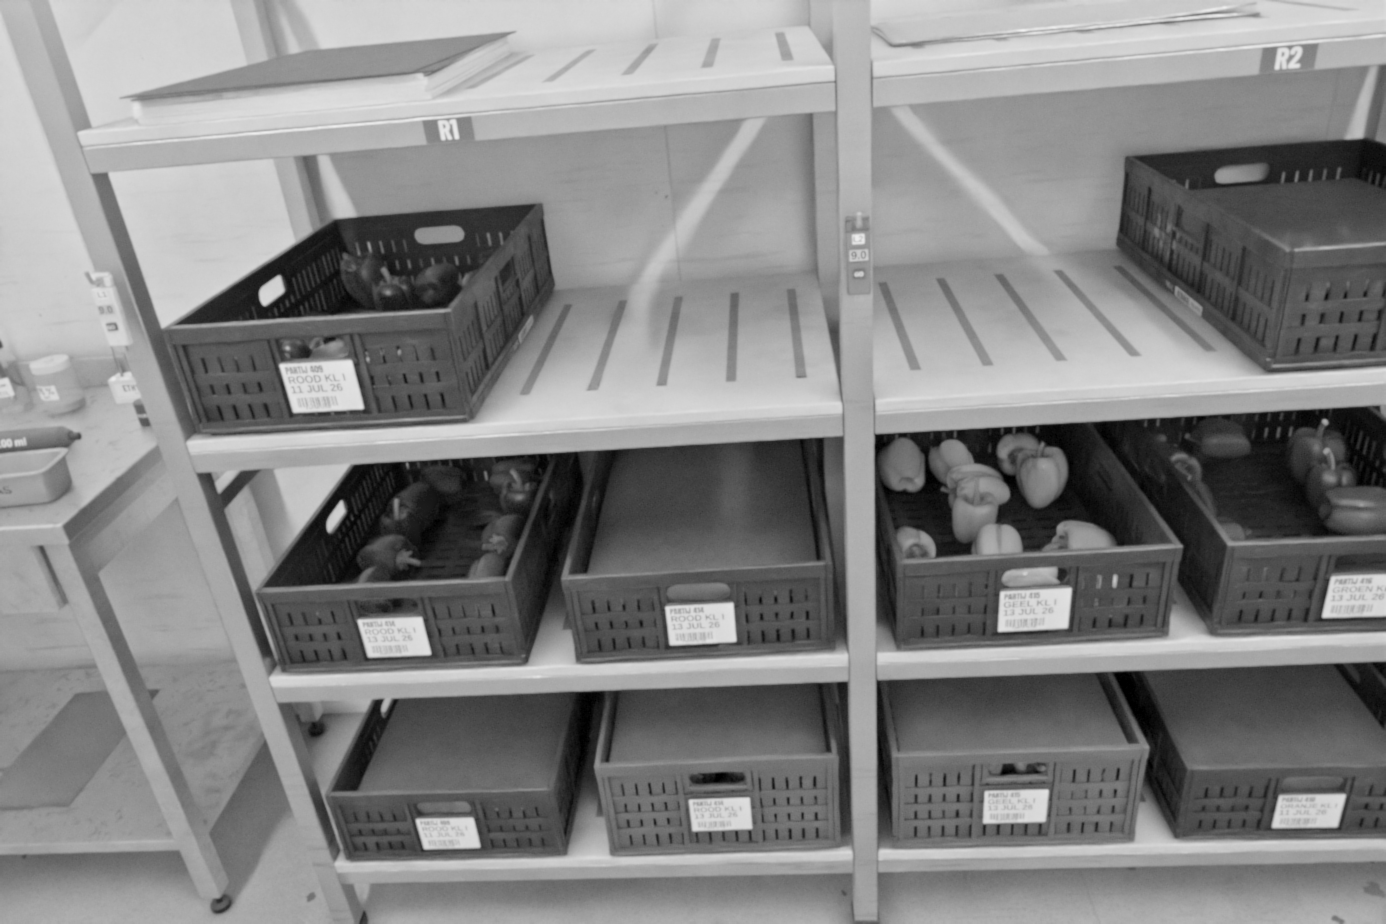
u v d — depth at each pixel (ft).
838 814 5.606
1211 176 5.789
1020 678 5.954
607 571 5.340
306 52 5.502
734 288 6.027
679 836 5.745
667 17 5.710
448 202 6.253
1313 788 5.404
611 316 5.768
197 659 8.027
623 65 4.503
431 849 5.896
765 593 4.966
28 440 5.870
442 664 5.234
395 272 6.295
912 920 6.044
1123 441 6.174
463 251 6.204
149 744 5.875
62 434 5.883
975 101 5.834
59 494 5.350
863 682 5.153
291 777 5.656
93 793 6.680
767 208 6.174
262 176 6.235
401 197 6.253
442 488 6.663
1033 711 5.700
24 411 6.558
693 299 5.910
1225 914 5.896
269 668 5.359
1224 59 3.741
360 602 5.309
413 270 6.281
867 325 4.280
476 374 4.704
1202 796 5.435
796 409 4.474
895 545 4.935
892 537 5.002
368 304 6.124
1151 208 5.494
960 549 5.754
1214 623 4.898
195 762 6.861
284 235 6.401
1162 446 6.079
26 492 5.260
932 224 6.170
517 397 4.824
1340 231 4.882
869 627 4.994
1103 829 5.567
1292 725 5.817
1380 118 5.687
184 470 4.772
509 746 6.238
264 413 4.645
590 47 5.508
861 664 5.101
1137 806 5.456
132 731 5.834
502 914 6.341
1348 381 4.290
